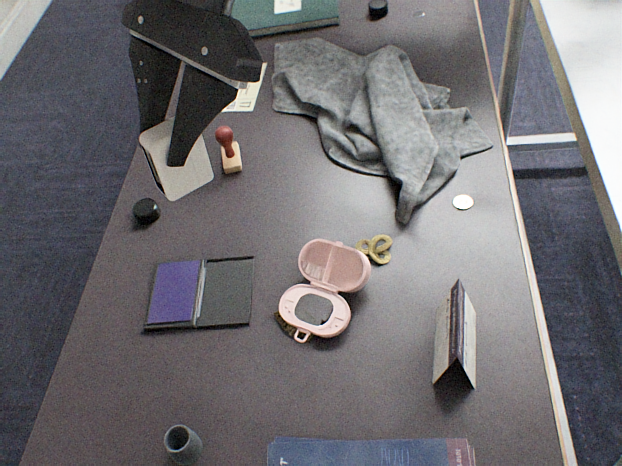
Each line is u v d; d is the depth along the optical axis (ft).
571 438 4.830
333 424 2.185
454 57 3.465
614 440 4.771
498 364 2.236
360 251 2.655
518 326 2.322
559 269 5.849
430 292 2.480
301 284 2.522
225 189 3.055
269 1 4.070
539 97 7.471
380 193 2.876
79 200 7.549
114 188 7.593
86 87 9.166
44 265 6.927
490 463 2.017
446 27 3.668
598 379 5.102
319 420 2.203
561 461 1.988
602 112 3.450
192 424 2.268
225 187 3.065
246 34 1.400
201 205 3.008
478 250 2.578
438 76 3.376
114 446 2.260
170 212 3.010
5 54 9.837
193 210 2.994
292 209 2.896
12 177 8.045
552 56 4.019
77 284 6.666
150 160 1.610
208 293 2.643
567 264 5.872
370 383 2.265
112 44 9.865
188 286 2.643
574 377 5.144
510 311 2.368
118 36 10.001
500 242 2.587
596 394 5.024
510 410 2.120
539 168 6.722
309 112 3.313
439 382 2.226
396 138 2.892
